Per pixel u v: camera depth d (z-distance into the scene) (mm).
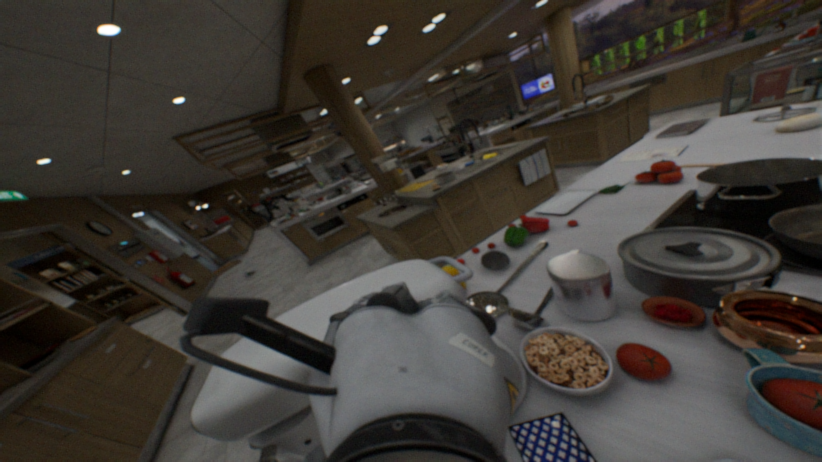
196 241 5733
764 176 647
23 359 1691
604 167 1202
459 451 65
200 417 262
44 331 1813
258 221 9603
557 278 471
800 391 267
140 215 8280
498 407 87
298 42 1617
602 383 352
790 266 461
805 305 333
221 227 6627
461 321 110
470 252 925
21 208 2632
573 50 3552
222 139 3523
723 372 361
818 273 433
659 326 450
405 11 1761
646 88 3130
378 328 107
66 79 1291
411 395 82
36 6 895
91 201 3705
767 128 975
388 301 128
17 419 1172
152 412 1673
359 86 3207
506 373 101
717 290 411
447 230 2154
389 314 116
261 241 7185
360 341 102
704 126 1221
